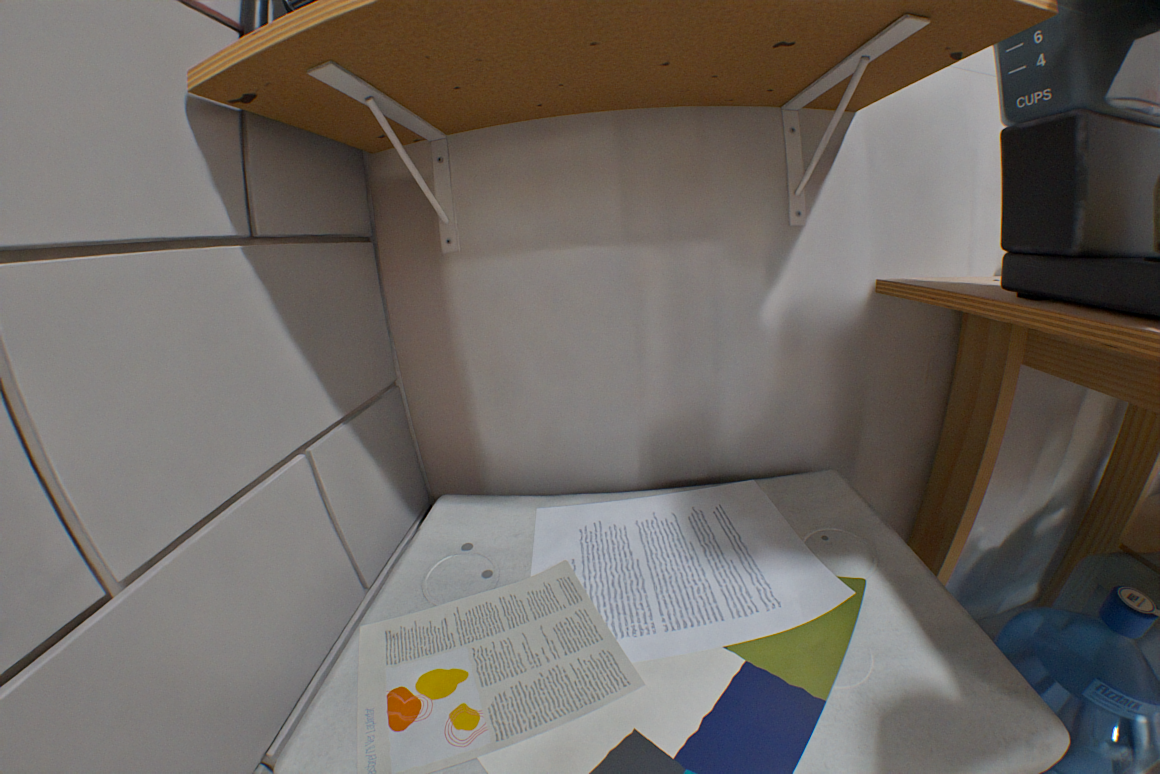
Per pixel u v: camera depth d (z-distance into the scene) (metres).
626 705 0.207
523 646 0.261
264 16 0.213
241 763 0.158
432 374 0.511
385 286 0.483
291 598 0.263
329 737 0.174
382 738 0.180
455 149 0.429
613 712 0.203
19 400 0.099
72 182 0.119
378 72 0.242
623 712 0.202
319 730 0.178
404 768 0.162
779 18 0.205
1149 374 0.181
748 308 0.457
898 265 0.424
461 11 0.189
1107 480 0.449
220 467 0.223
